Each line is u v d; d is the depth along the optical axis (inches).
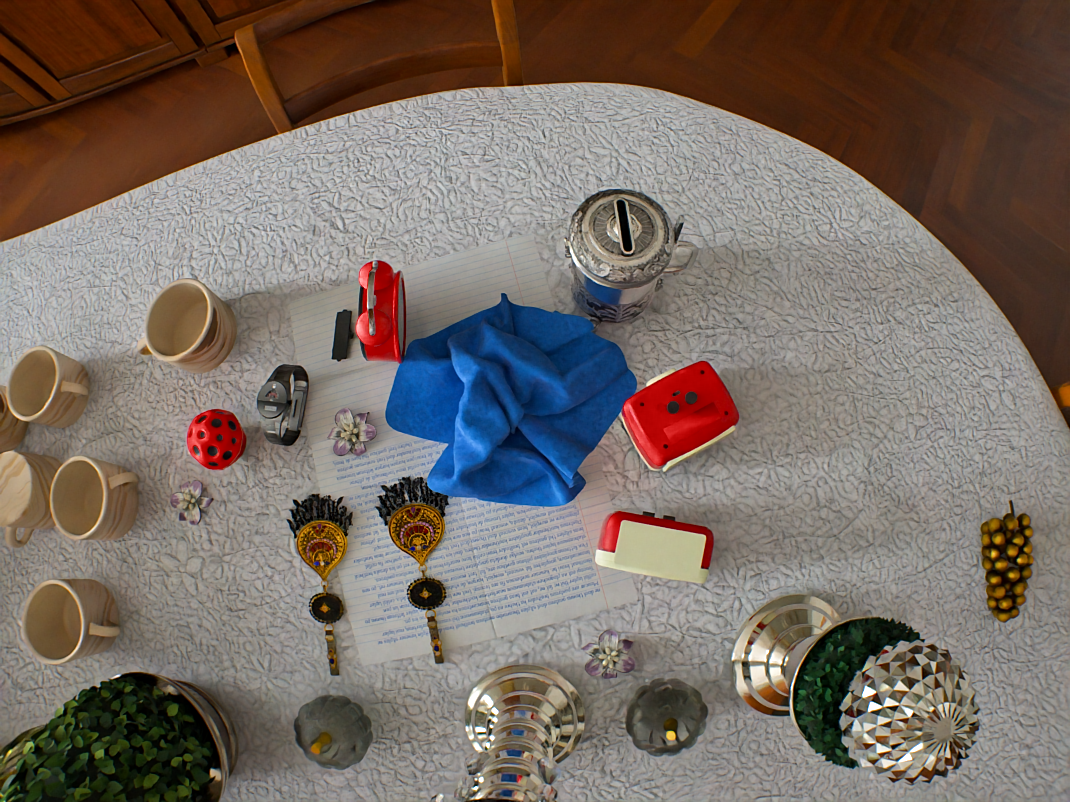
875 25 65.86
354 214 28.18
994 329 25.94
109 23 55.34
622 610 24.02
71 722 17.00
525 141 28.73
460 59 29.97
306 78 65.40
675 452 23.14
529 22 65.97
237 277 27.78
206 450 23.57
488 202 28.06
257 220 28.37
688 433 23.23
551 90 29.54
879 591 23.62
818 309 26.50
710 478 25.05
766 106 62.35
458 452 24.44
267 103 27.91
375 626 24.12
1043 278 57.01
